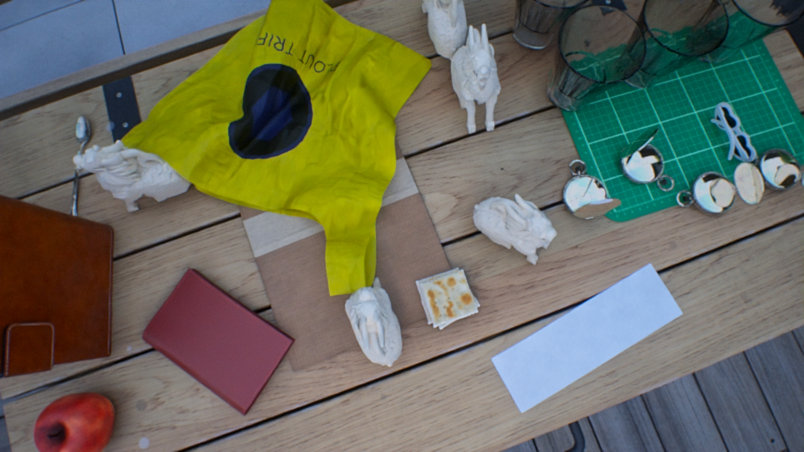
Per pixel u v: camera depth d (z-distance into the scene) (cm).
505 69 55.6
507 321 49.0
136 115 54.5
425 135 53.8
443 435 46.5
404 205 51.5
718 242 50.7
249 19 64.1
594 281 49.9
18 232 38.2
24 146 53.9
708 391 103.2
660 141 53.1
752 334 48.4
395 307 49.1
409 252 50.4
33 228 39.9
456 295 47.8
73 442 41.2
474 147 53.4
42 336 39.1
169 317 48.0
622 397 47.2
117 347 48.7
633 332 48.6
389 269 50.0
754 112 53.8
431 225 51.0
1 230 36.5
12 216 37.7
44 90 62.0
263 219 51.3
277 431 46.7
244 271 50.4
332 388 47.6
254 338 47.5
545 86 55.0
